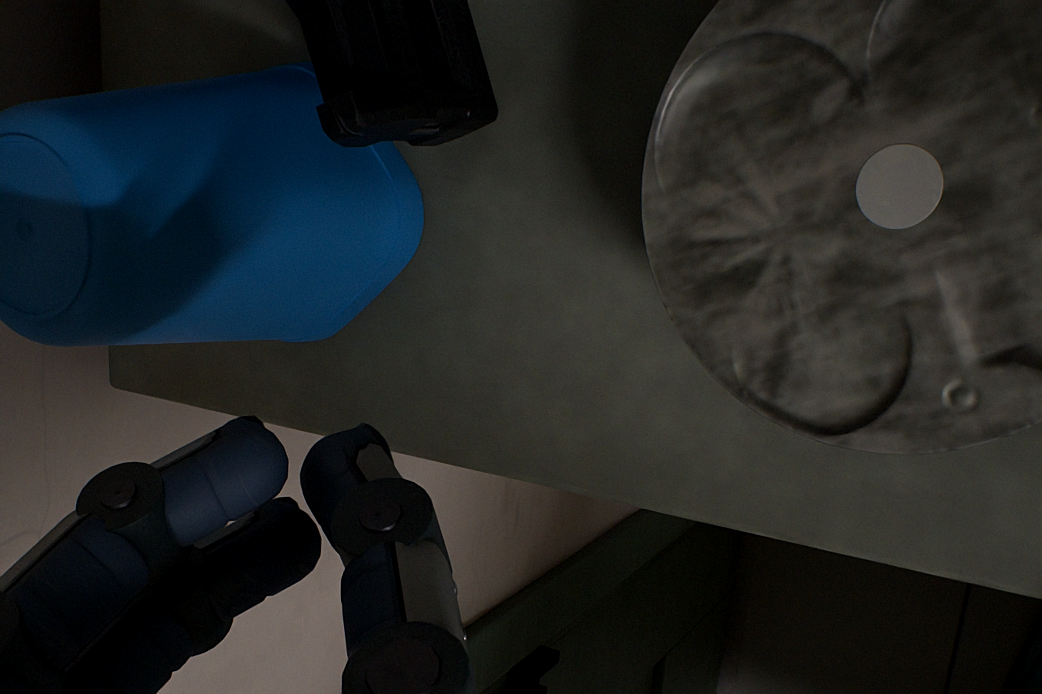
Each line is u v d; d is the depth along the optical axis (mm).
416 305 325
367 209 300
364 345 337
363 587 170
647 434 301
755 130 228
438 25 288
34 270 255
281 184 278
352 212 296
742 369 240
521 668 773
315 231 287
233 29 333
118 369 387
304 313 314
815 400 236
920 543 274
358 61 266
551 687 861
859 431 231
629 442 304
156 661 188
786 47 223
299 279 293
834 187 222
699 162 235
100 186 242
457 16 290
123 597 178
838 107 220
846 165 221
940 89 210
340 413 347
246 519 199
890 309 223
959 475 266
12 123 248
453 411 328
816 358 233
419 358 329
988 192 210
